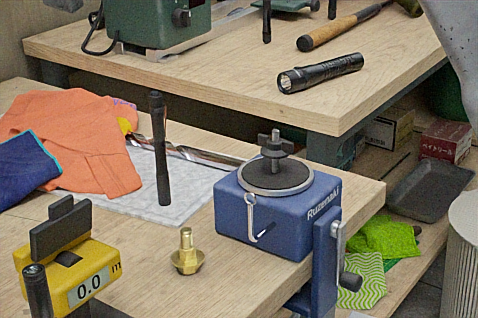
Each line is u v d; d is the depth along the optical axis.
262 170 0.719
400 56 1.063
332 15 1.236
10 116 1.015
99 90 1.365
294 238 0.676
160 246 0.723
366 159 2.064
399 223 1.669
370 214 0.816
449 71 2.217
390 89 0.977
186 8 1.052
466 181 1.865
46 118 0.945
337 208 0.708
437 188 1.898
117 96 1.411
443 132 2.011
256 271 0.682
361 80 0.975
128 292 0.656
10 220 0.773
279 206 0.674
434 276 1.881
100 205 0.792
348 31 1.182
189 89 0.992
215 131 1.735
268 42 1.123
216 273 0.680
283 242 0.688
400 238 1.645
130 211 0.778
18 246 0.727
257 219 0.696
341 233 0.692
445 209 1.740
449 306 1.577
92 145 0.891
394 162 2.044
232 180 0.719
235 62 1.050
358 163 2.042
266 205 0.681
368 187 0.826
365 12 1.218
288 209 0.669
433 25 0.378
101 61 1.078
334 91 0.939
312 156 0.929
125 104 0.992
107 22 1.078
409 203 1.830
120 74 1.065
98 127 0.921
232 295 0.650
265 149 0.700
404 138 2.135
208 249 0.717
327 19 1.249
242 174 0.712
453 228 1.491
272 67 1.028
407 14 1.270
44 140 0.912
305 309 0.744
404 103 2.439
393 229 1.646
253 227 0.645
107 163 0.855
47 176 0.809
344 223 0.695
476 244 1.429
